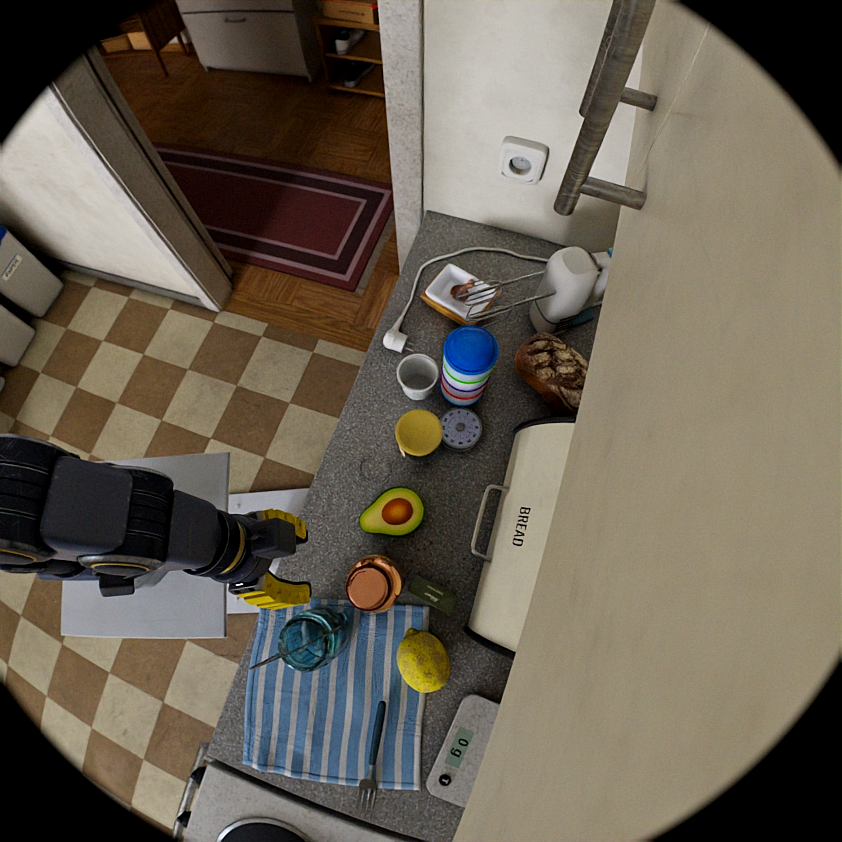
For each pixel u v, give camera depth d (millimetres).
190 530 239
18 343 1837
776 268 83
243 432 1739
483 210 895
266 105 2381
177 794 1306
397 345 805
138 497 212
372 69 2392
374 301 1922
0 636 1471
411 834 577
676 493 101
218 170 2207
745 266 97
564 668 129
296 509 1624
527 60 577
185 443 1728
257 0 1965
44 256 1987
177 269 1626
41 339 1908
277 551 283
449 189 871
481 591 658
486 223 928
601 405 185
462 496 744
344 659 664
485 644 585
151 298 1958
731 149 118
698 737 62
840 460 54
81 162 1141
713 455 90
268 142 2271
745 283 95
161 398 1794
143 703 1413
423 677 593
